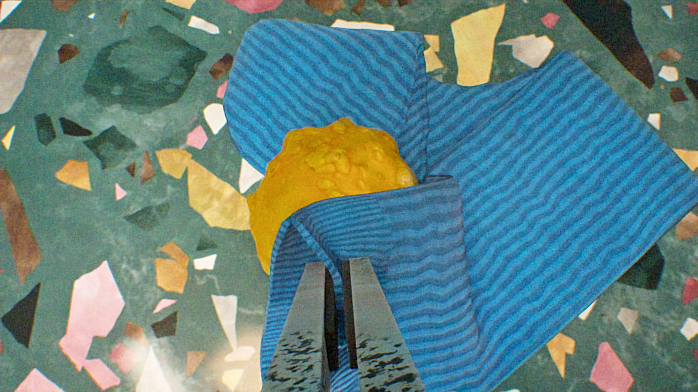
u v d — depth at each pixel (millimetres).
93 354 205
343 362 140
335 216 141
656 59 241
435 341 168
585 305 203
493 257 206
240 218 221
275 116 226
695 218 218
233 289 212
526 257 206
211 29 249
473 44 245
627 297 209
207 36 248
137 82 241
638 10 249
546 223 210
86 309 210
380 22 249
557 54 227
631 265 207
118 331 207
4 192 226
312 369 87
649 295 209
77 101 238
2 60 245
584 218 210
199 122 234
